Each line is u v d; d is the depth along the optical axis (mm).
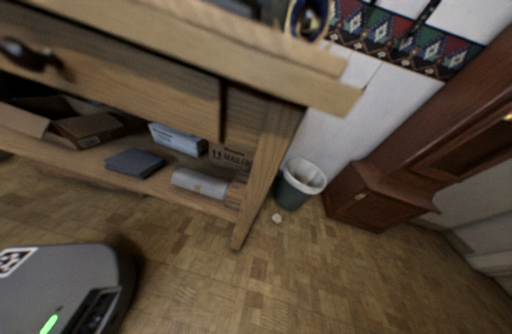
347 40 520
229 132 198
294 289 542
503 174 727
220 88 146
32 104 542
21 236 454
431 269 812
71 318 288
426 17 395
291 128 168
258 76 113
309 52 100
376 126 696
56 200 554
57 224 500
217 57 111
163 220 600
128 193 640
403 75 553
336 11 481
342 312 532
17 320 269
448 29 460
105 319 321
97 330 308
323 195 1012
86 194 600
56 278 320
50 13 141
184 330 397
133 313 396
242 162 672
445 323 611
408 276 733
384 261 760
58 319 282
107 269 351
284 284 545
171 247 534
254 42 103
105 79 165
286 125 166
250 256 586
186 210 662
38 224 487
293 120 160
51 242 461
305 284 566
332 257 689
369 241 838
